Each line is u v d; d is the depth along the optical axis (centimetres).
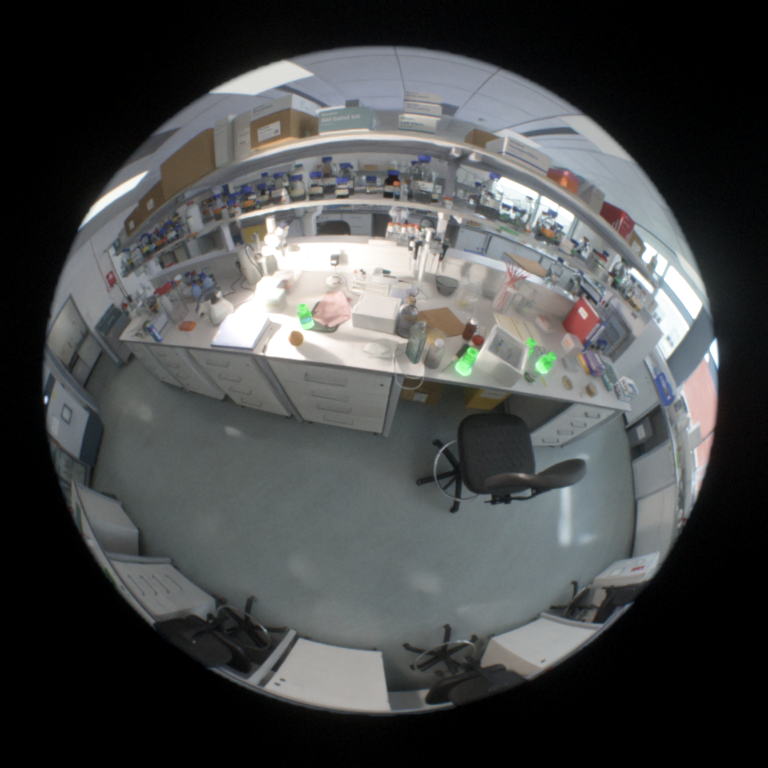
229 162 35.4
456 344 90.2
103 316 99.4
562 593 59.2
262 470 133.0
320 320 93.5
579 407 86.3
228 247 104.0
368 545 110.2
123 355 157.9
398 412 168.5
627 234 26.4
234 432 146.9
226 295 109.4
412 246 90.8
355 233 303.4
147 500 87.2
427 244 86.2
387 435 150.8
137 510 74.2
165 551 64.9
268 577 85.6
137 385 156.8
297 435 151.9
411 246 90.7
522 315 111.6
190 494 108.3
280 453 142.4
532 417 127.8
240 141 27.3
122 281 128.0
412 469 142.9
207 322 93.8
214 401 160.7
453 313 102.7
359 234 304.6
